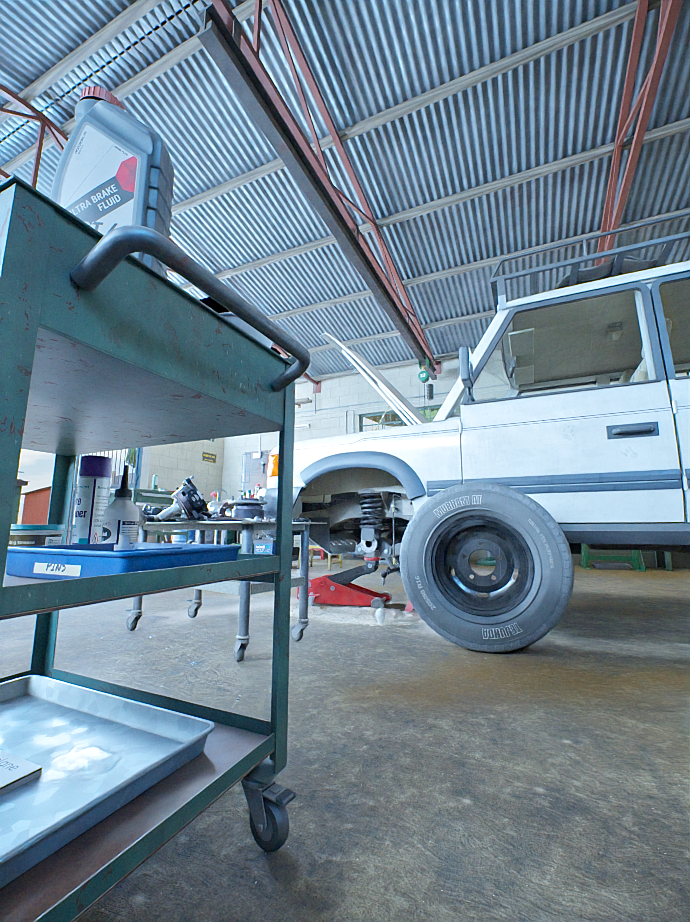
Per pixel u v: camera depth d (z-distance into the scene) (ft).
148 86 10.823
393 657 5.327
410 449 7.507
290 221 14.599
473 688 4.296
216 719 2.534
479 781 2.715
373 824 2.319
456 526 6.082
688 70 9.674
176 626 6.965
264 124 8.046
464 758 2.988
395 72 10.145
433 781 2.716
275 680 2.413
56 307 1.326
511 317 7.409
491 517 5.775
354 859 2.071
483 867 2.020
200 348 1.919
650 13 8.803
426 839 2.206
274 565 2.351
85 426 2.545
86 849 1.521
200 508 6.281
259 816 2.139
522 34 9.279
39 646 3.298
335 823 2.327
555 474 6.425
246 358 2.237
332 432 24.765
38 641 3.294
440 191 13.161
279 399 2.514
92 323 1.437
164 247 1.393
